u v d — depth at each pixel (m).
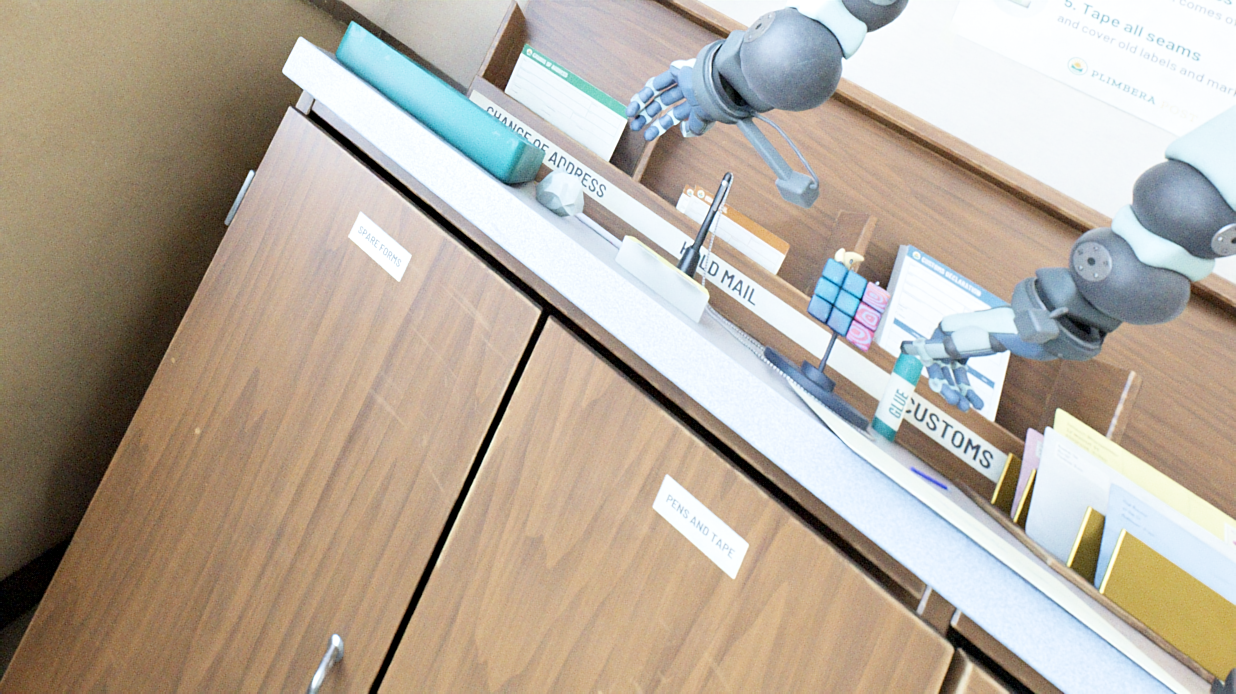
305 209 0.658
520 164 0.653
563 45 1.135
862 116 0.965
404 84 0.676
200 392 0.649
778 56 0.444
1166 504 0.628
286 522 0.592
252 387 0.632
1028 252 0.867
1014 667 0.435
